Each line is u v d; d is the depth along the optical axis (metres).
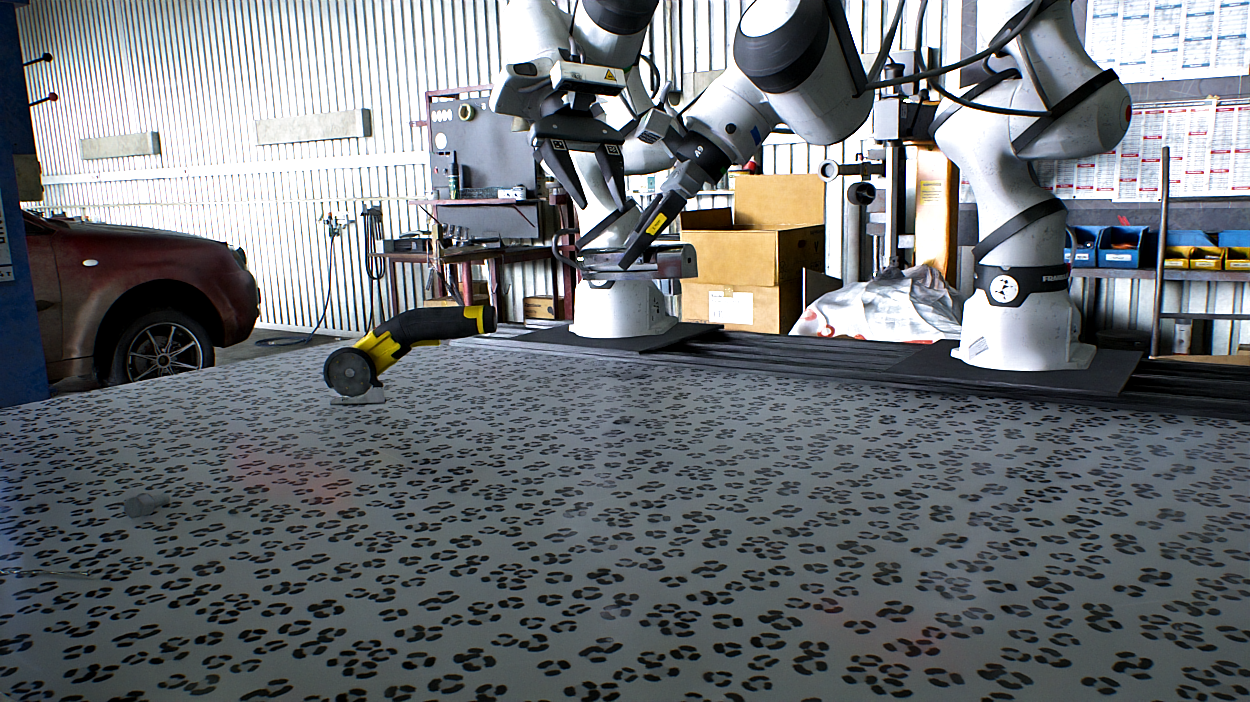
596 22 1.184
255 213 7.990
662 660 0.588
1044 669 0.562
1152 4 3.954
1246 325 4.033
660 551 0.760
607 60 1.226
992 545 0.749
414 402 1.316
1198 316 3.374
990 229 1.270
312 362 1.650
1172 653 0.575
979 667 0.567
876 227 4.042
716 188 5.185
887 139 3.372
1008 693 0.538
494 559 0.755
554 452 1.049
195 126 8.271
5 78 3.697
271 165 7.661
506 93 1.146
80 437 1.186
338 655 0.608
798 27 0.887
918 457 0.985
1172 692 0.533
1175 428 1.059
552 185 5.448
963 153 1.284
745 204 4.477
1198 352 4.154
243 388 1.450
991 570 0.703
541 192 5.841
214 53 7.925
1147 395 1.130
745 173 5.053
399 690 0.563
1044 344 1.256
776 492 0.892
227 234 8.278
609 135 1.168
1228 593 0.652
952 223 3.928
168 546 0.807
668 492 0.902
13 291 3.769
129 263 4.736
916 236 3.977
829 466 0.965
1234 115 3.860
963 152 1.283
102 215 9.480
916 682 0.553
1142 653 0.576
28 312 3.821
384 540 0.804
